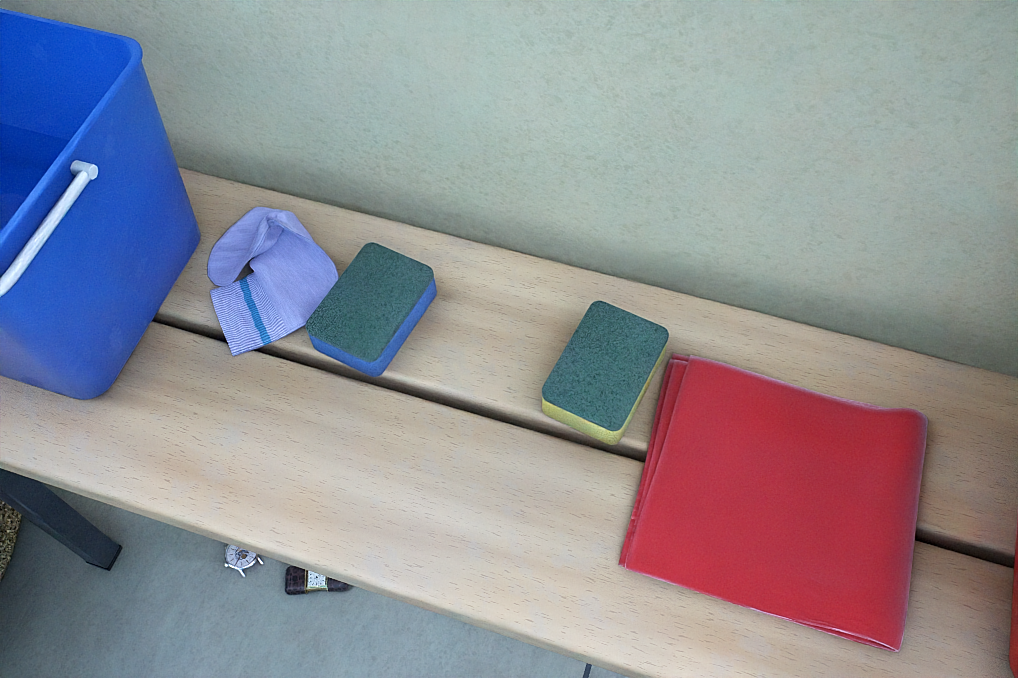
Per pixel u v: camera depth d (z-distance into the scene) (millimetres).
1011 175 574
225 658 1051
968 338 719
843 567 620
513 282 761
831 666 599
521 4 585
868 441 666
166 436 698
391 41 650
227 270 771
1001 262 639
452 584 634
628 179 691
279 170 830
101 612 1082
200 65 741
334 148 776
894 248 662
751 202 669
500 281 761
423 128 718
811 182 634
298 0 645
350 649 1052
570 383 675
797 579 619
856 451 665
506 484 670
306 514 663
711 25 553
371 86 696
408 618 1068
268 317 745
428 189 782
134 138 646
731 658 603
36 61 681
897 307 715
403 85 684
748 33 549
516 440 688
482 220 795
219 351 735
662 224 722
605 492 664
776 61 559
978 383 700
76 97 700
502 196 757
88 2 720
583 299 750
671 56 582
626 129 648
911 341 745
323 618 1071
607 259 784
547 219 764
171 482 678
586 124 657
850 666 598
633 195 704
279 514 663
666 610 620
